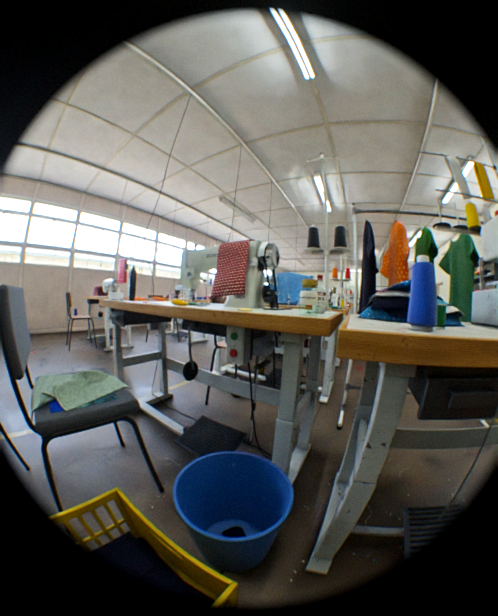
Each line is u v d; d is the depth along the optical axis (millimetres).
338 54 793
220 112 1766
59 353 1866
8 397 652
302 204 4319
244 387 1103
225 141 2345
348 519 282
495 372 159
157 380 1767
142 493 545
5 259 1686
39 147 1235
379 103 1237
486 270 2240
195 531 247
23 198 1757
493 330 236
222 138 2276
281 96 1490
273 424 1230
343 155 2385
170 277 5756
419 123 1238
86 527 202
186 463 799
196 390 1674
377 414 285
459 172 396
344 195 3600
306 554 344
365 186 3088
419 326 246
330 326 439
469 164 1291
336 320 581
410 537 247
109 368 1825
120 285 4301
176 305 735
